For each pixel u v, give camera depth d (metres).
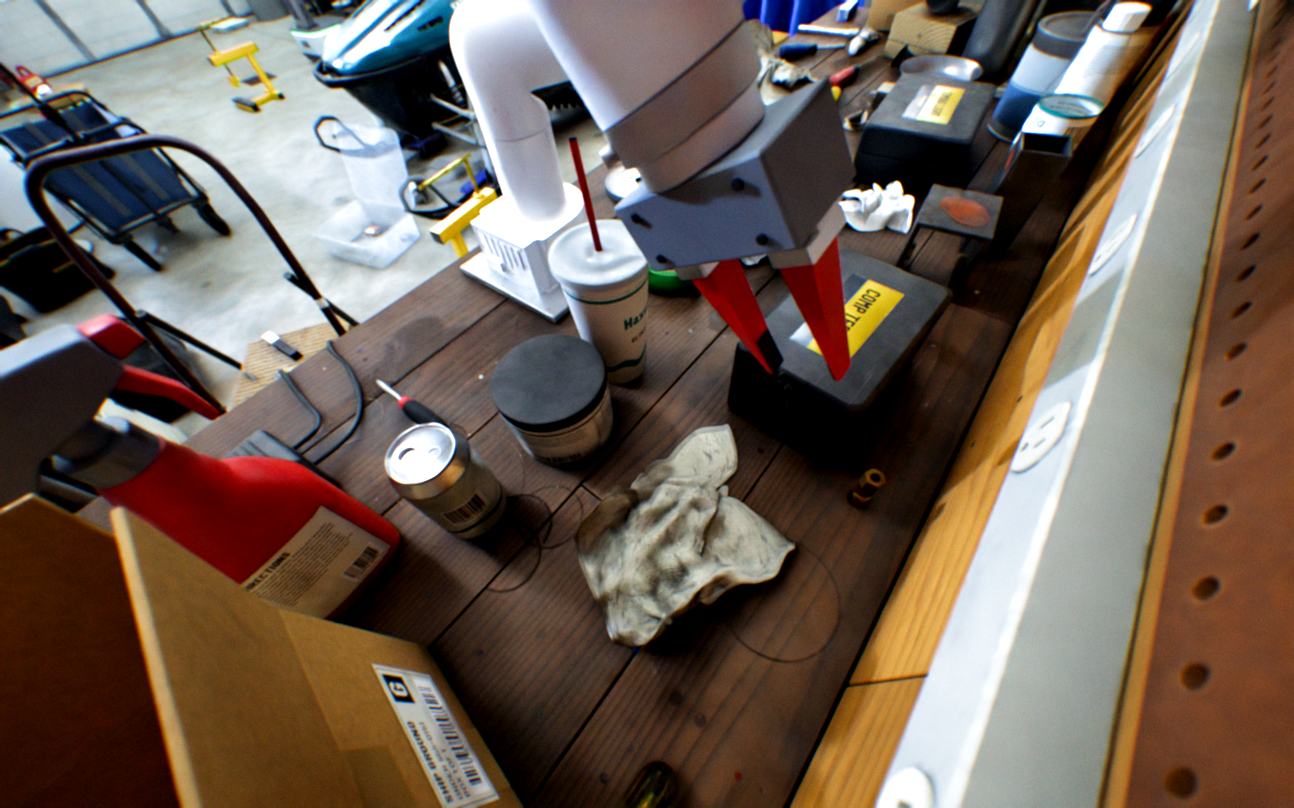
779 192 0.185
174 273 2.396
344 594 0.377
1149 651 0.120
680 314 0.581
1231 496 0.122
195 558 0.183
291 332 1.293
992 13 0.829
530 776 0.322
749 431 0.473
